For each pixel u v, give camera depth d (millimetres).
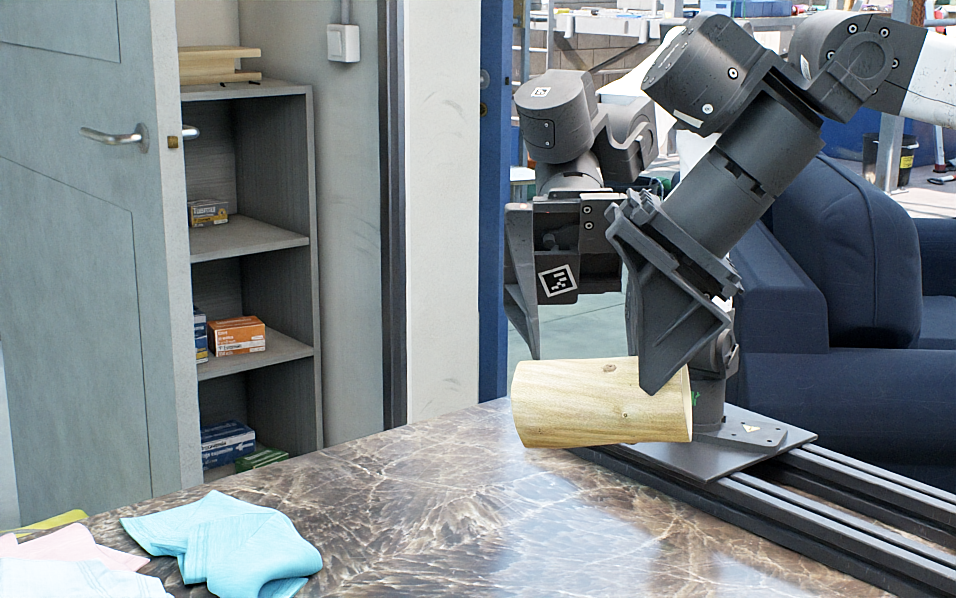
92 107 2027
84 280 2199
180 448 1968
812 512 1194
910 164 7523
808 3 12472
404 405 2661
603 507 1281
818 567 1159
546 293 968
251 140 2931
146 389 2041
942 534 1202
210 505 1246
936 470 2175
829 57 764
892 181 7293
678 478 1293
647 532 1226
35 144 2304
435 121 2542
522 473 1364
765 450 1306
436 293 2649
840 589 1119
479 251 3002
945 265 3259
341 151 2698
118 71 1908
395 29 2433
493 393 3072
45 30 2146
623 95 1081
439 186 2587
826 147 8668
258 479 1340
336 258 2792
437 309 2661
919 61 769
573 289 967
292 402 2998
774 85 795
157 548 1161
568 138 967
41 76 2211
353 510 1267
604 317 4658
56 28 2099
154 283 1933
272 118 2835
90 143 2063
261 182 2929
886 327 2174
